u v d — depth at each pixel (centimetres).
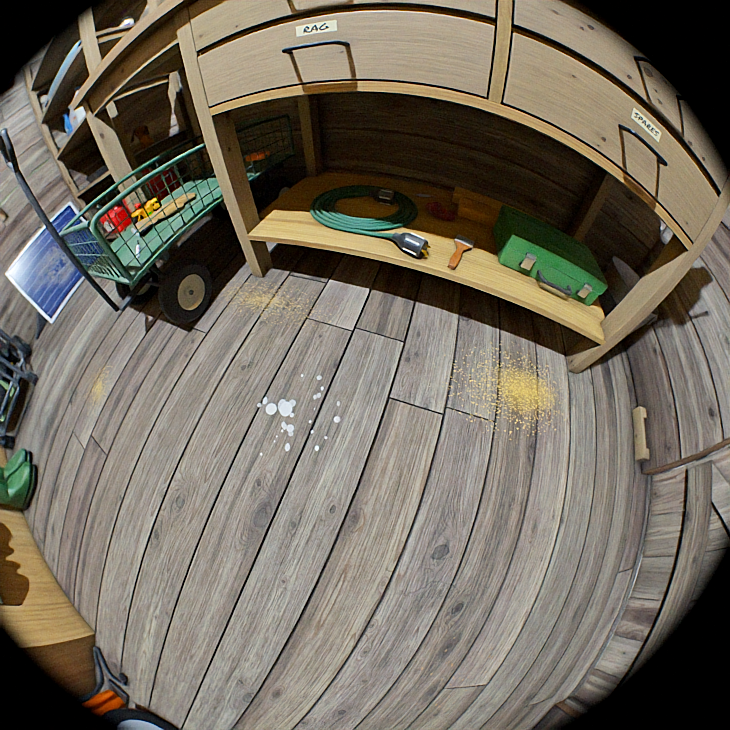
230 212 55.7
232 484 47.0
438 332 64.1
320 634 29.4
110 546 34.7
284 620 31.1
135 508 42.0
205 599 32.2
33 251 58.2
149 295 76.6
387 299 70.4
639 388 46.0
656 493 24.6
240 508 44.4
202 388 58.9
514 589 29.7
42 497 35.9
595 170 35.3
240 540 40.8
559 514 36.8
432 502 43.7
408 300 70.0
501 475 44.7
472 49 10.7
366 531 41.8
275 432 52.9
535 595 27.0
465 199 64.0
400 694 17.0
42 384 61.7
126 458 48.7
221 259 85.7
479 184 68.1
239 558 38.6
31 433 48.6
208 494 45.7
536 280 49.9
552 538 34.1
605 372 54.0
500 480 44.2
